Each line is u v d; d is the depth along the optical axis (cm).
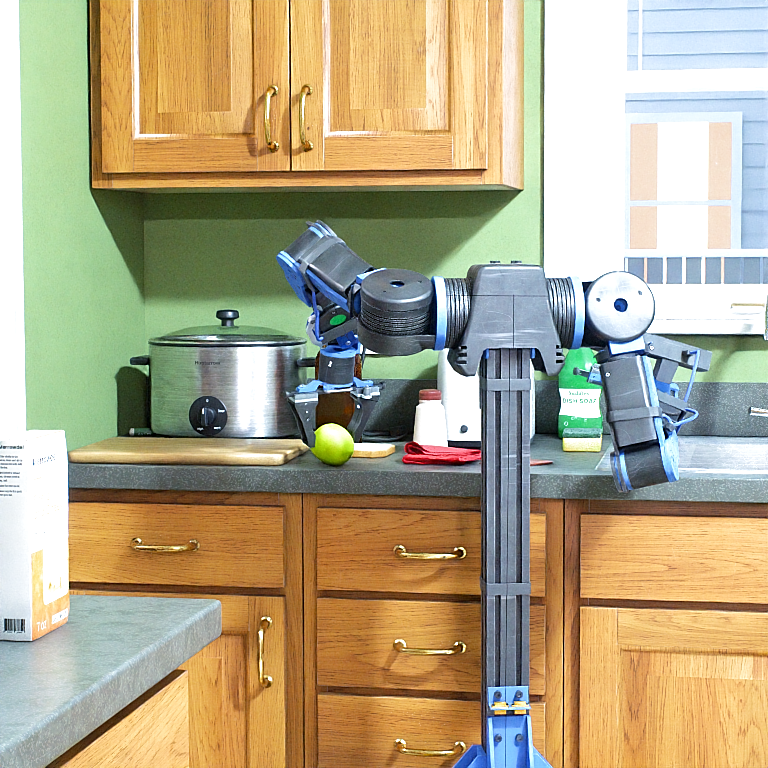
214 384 325.2
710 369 339.5
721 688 282.4
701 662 283.2
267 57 316.8
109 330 338.6
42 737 134.6
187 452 297.8
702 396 338.1
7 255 292.9
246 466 293.5
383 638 291.6
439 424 307.9
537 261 343.9
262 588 296.8
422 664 290.7
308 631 295.9
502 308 250.4
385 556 290.6
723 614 281.4
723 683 282.3
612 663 285.1
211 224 355.0
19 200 293.3
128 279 348.9
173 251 356.8
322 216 350.9
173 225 356.4
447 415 316.6
